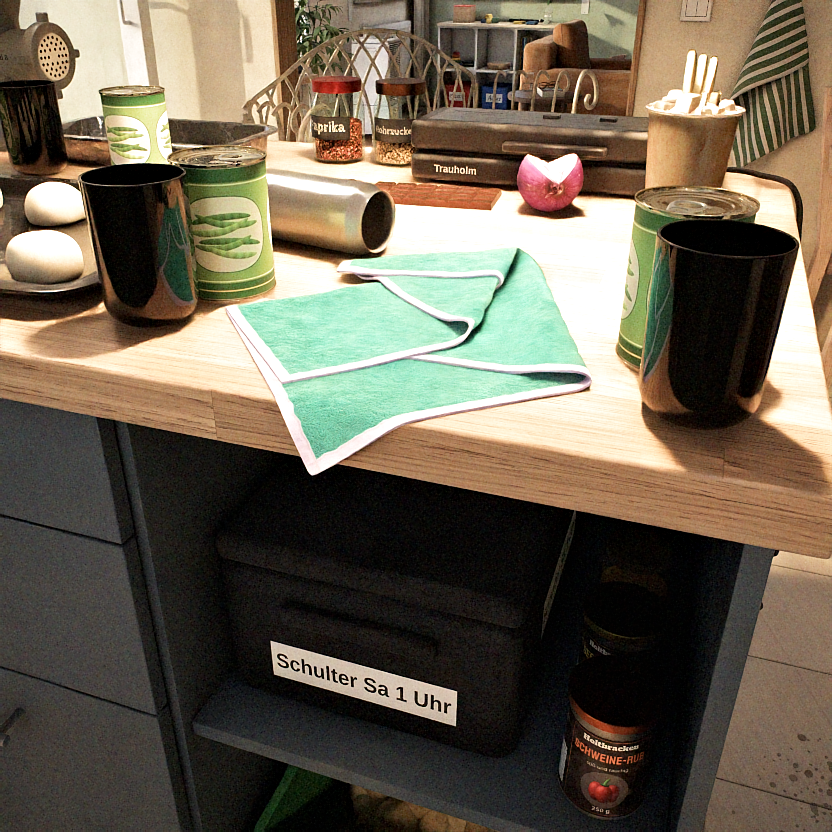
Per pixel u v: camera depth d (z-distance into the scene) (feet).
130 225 1.869
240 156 2.162
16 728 2.880
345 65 19.897
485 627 2.339
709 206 1.725
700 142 2.630
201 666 2.696
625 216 2.955
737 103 7.798
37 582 2.450
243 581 2.573
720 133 2.624
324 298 2.175
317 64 13.485
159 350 1.930
